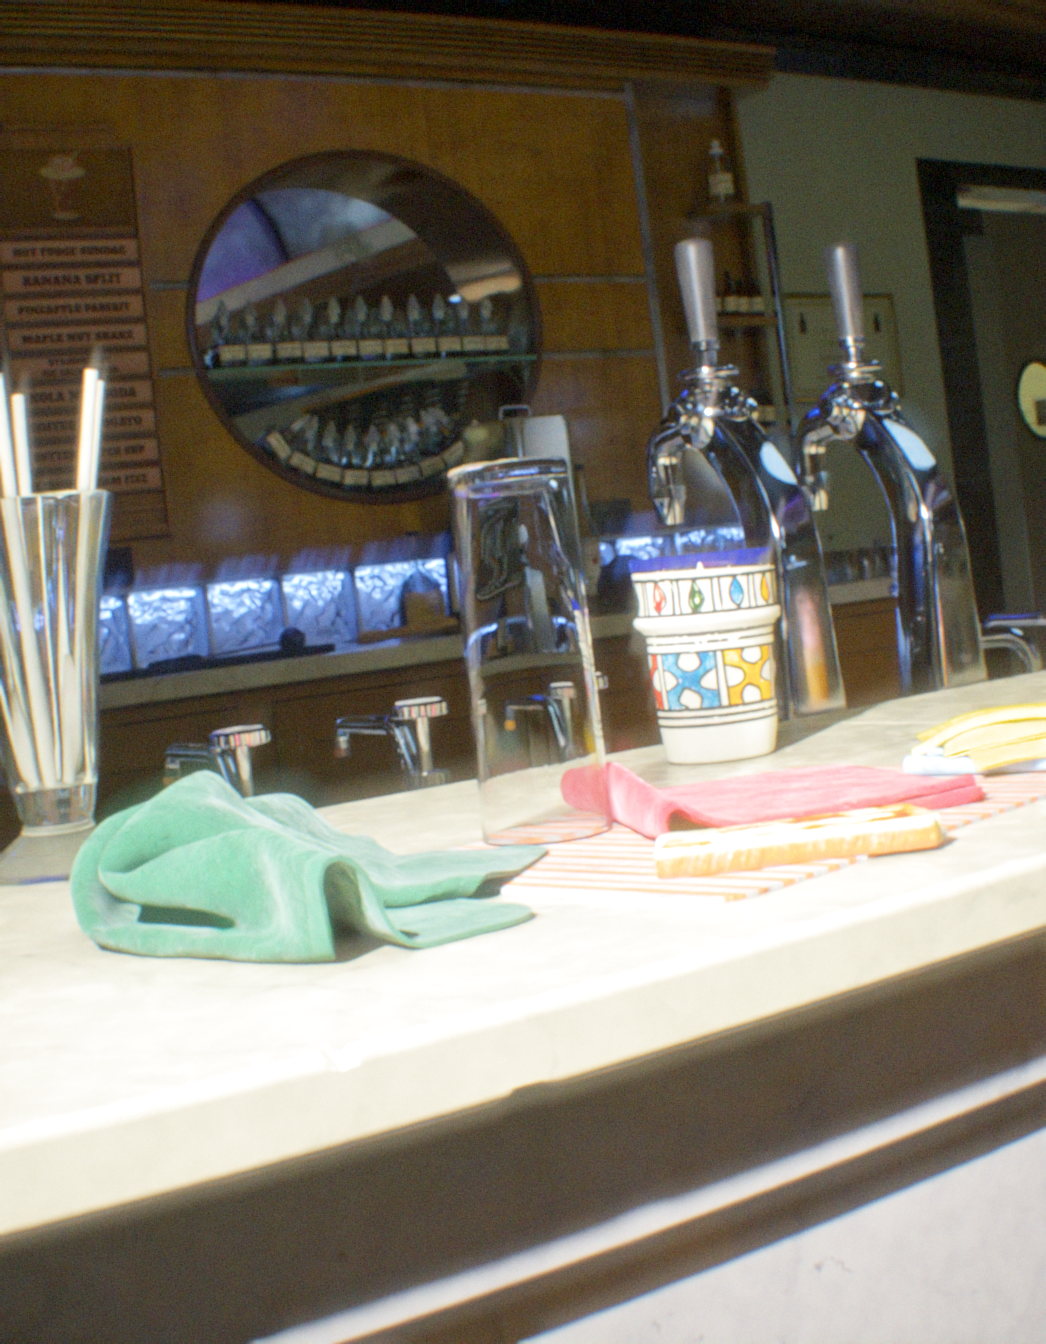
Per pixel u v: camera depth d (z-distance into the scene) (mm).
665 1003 561
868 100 4966
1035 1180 716
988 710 934
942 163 5113
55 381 3502
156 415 3622
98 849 698
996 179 5242
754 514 1332
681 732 1075
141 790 3189
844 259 1450
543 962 585
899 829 695
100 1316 487
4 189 3455
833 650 1339
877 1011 650
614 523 4254
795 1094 628
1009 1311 708
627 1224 587
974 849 691
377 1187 536
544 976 564
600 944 602
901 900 621
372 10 4071
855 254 1453
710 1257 622
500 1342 573
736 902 646
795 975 591
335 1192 528
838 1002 640
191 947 643
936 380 5076
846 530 4865
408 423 4019
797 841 696
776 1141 623
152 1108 469
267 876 643
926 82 5069
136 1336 492
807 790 842
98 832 703
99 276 3559
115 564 3579
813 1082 633
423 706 1236
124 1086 482
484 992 551
